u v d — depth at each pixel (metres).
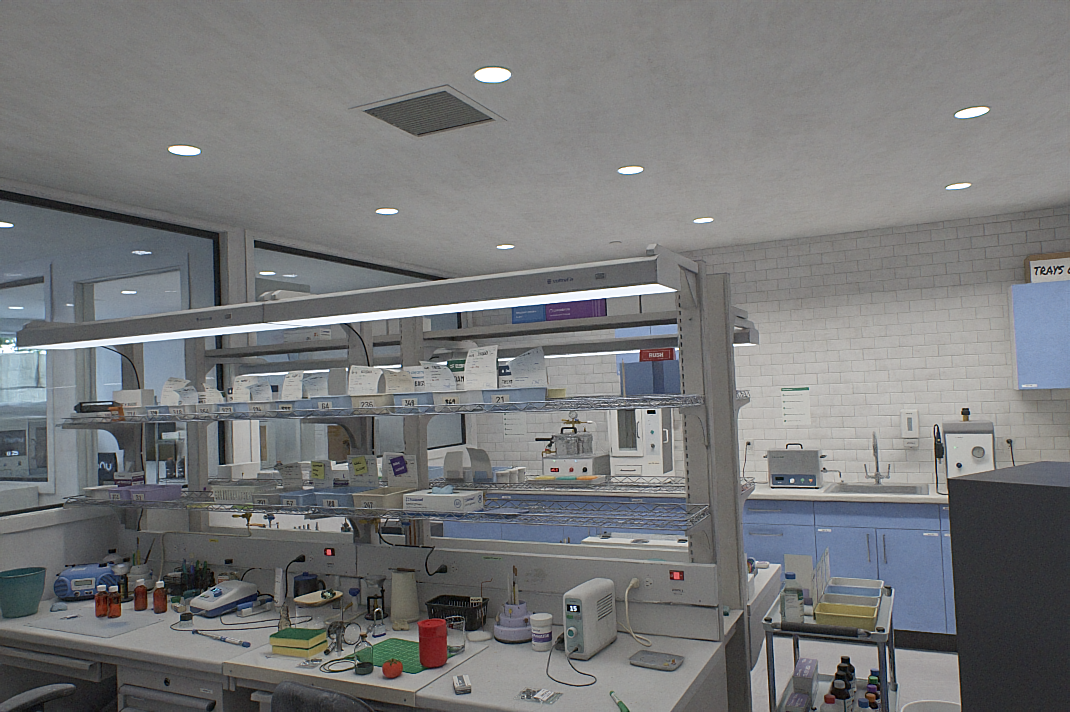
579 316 3.143
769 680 2.534
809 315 5.508
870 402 5.327
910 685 4.160
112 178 3.394
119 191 3.603
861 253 5.365
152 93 2.488
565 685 2.137
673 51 2.339
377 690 2.175
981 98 2.855
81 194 3.611
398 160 3.309
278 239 4.711
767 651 2.539
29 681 3.301
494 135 3.038
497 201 4.098
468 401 2.547
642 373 3.051
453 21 2.091
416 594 2.817
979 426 4.694
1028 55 2.481
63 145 2.942
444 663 2.313
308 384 3.046
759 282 5.662
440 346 3.580
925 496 4.628
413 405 2.647
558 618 2.672
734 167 3.638
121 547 3.636
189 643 2.654
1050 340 4.609
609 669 2.243
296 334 3.927
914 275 5.220
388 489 2.903
